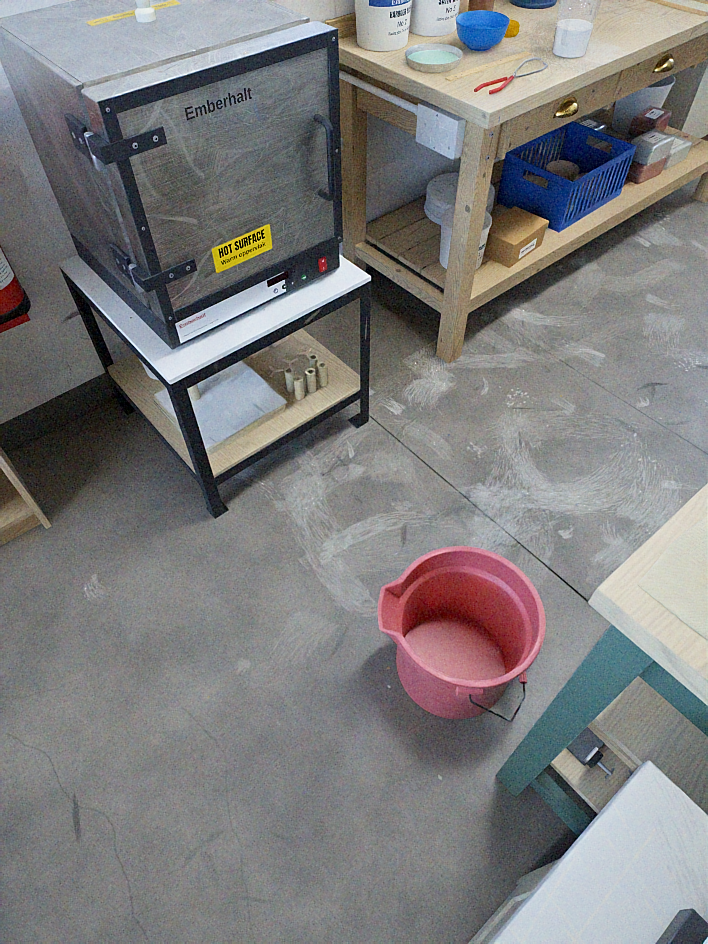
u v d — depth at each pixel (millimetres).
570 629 1606
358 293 1625
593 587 1679
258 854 1309
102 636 1611
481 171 1685
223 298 1409
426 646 1576
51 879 1287
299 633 1609
